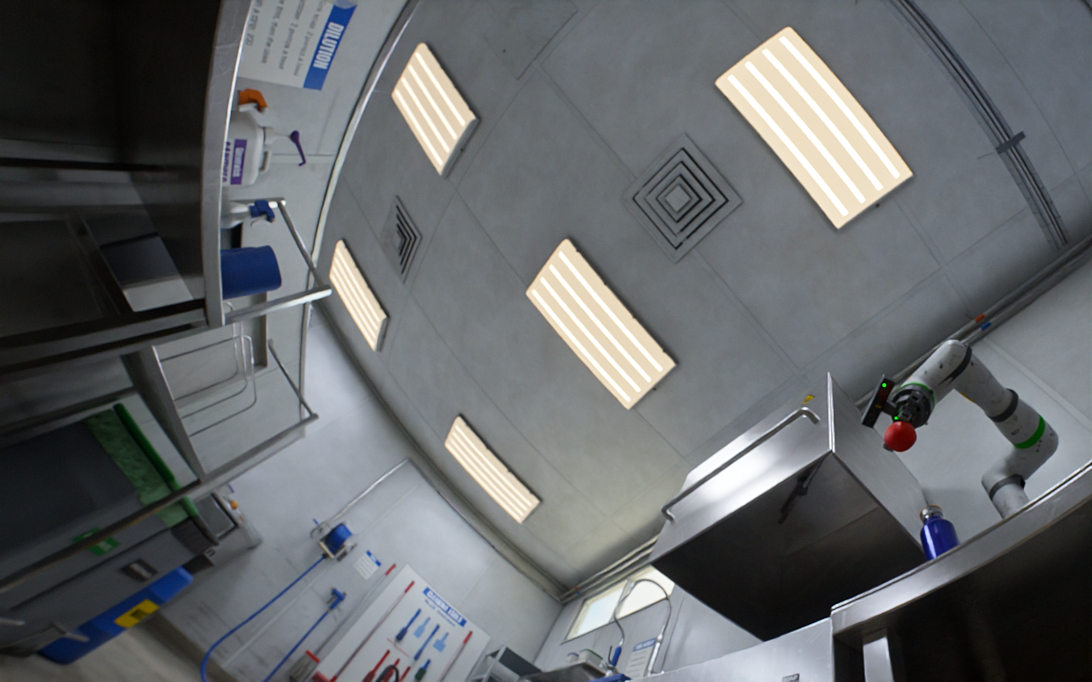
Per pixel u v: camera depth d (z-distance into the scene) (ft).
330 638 3.883
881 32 5.581
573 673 6.112
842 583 4.547
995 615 1.462
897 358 8.386
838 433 3.434
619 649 5.053
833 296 7.836
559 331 7.769
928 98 6.149
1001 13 5.211
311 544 4.630
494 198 6.624
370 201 6.058
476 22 4.573
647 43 5.523
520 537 11.155
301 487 4.945
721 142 6.527
